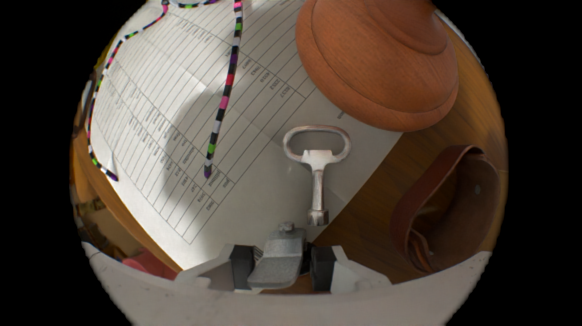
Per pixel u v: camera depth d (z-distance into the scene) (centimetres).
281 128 12.4
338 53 9.5
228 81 9.5
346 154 11.8
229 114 12.5
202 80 12.5
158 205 13.3
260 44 12.1
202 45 12.3
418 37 7.0
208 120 12.6
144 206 13.4
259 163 12.6
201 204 13.0
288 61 12.1
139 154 13.1
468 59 10.9
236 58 9.6
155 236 13.5
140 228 13.6
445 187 12.0
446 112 10.6
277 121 12.4
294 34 11.9
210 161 11.2
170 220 13.3
